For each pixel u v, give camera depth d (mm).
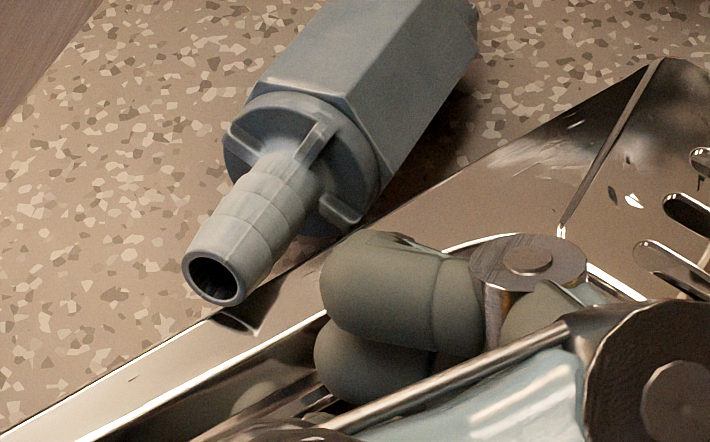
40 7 1643
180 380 211
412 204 229
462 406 112
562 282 166
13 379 241
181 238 260
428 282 173
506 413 109
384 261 177
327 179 232
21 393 239
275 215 220
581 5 296
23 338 247
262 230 217
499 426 109
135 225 262
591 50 287
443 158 270
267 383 215
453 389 114
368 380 191
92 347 245
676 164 231
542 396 110
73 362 243
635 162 231
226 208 219
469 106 278
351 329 181
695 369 109
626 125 236
